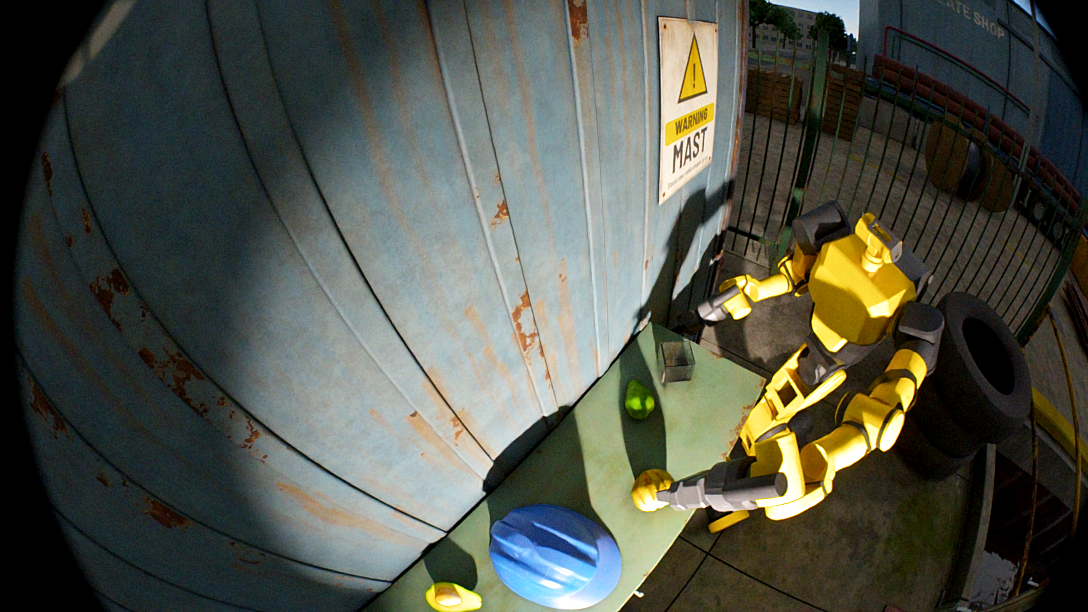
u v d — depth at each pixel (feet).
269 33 0.459
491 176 1.280
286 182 0.706
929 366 1.566
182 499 0.570
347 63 0.690
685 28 1.780
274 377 0.884
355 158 0.863
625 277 2.631
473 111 1.080
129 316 0.382
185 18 0.215
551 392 2.423
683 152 2.479
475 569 1.930
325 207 0.841
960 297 3.759
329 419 1.121
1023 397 1.916
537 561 1.635
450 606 1.642
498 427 2.117
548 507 2.071
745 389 2.728
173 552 0.468
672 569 4.159
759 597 3.493
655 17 1.565
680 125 2.266
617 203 2.110
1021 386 2.083
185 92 0.348
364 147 0.869
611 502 2.233
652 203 2.432
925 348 1.464
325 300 0.969
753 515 4.517
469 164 1.180
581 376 2.761
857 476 4.427
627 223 2.312
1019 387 2.112
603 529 2.081
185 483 0.591
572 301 2.178
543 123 1.379
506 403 2.074
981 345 3.532
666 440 2.524
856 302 1.997
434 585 1.739
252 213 0.671
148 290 0.441
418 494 1.737
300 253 0.833
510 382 2.015
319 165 0.782
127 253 0.352
